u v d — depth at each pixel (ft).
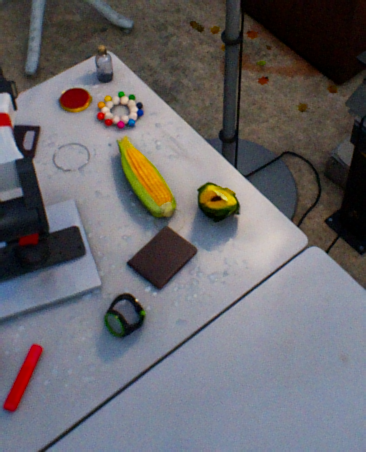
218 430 4.384
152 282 4.967
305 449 4.335
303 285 5.039
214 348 4.717
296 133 9.176
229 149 7.855
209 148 5.790
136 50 10.022
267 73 9.843
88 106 6.023
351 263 7.997
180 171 5.630
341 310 4.929
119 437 4.333
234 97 7.325
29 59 9.499
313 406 4.502
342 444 4.363
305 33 9.692
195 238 5.246
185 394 4.516
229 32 6.713
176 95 9.509
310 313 4.905
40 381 4.529
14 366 4.584
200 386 4.552
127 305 4.886
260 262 5.142
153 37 10.206
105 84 6.192
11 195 5.416
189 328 4.798
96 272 4.969
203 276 5.051
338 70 9.522
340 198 8.556
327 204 8.493
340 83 9.616
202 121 9.238
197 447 4.316
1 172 3.889
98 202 5.411
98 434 4.339
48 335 4.725
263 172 8.622
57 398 4.466
